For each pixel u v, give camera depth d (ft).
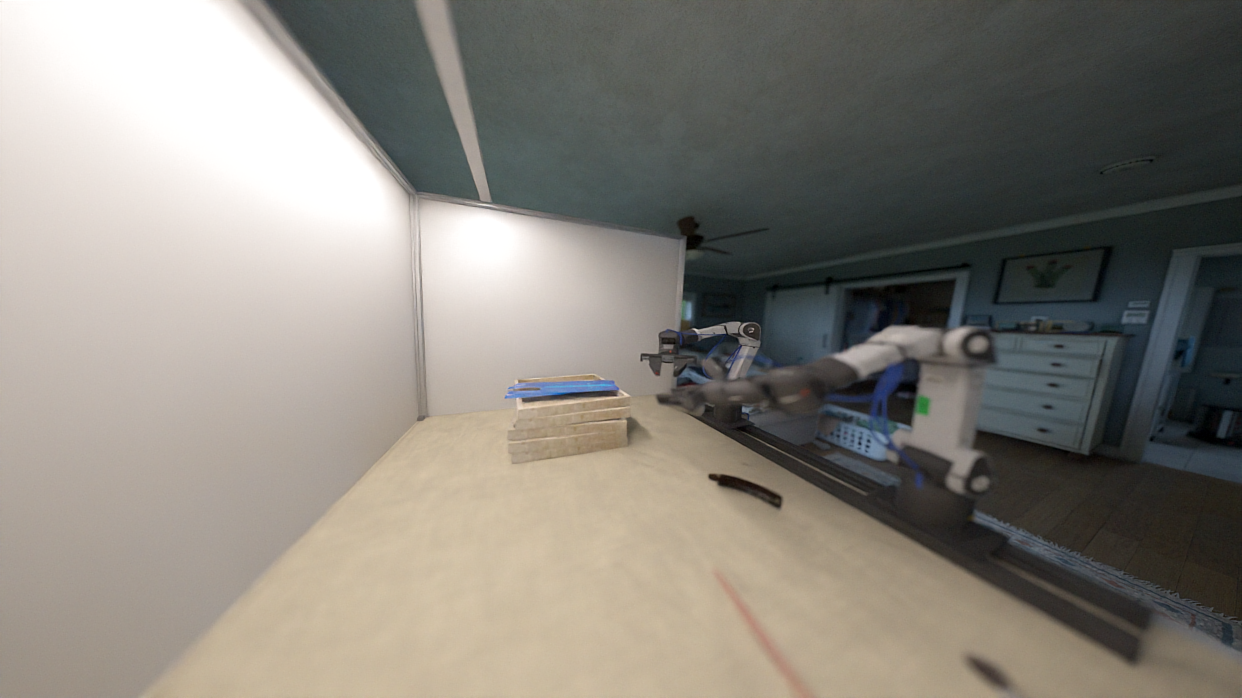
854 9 2.419
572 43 2.769
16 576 0.542
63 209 0.598
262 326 1.063
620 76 3.131
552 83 3.244
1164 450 6.709
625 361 3.613
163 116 0.766
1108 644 0.875
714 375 1.384
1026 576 1.137
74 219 0.613
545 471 1.845
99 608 0.649
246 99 1.001
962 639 0.902
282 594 1.000
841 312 11.616
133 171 0.707
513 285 2.972
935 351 1.159
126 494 0.694
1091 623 0.900
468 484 1.683
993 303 7.810
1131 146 4.131
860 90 3.250
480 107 3.637
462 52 2.888
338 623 0.910
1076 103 3.370
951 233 8.108
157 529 0.753
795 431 6.003
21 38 0.547
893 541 1.308
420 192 2.512
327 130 1.425
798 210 6.705
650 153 4.555
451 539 1.264
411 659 0.819
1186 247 5.591
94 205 0.642
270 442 1.097
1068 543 3.718
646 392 3.798
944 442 1.270
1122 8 2.368
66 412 0.602
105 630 0.659
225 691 0.741
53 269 0.585
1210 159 4.400
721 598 1.020
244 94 0.993
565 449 2.041
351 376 1.630
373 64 3.047
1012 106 3.436
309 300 1.302
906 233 8.192
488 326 2.928
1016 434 6.741
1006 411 6.883
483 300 2.878
